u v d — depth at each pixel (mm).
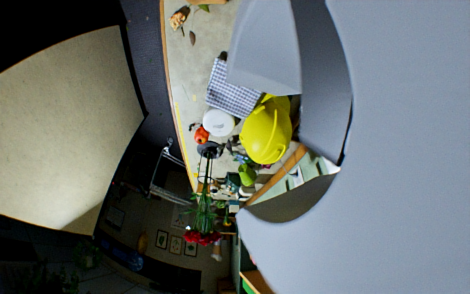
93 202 572
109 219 1600
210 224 1434
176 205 2265
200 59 320
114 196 1973
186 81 376
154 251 1552
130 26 693
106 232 1400
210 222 1456
